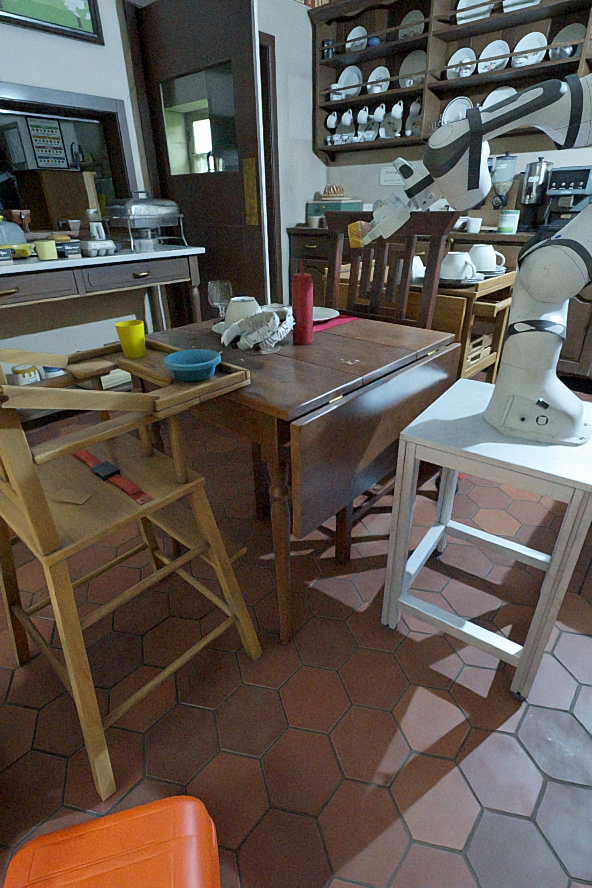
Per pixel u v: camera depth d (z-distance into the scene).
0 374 0.614
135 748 1.014
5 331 2.519
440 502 1.456
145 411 0.820
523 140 2.976
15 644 1.150
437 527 1.470
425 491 1.896
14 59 2.201
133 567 1.524
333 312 1.462
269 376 0.987
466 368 1.712
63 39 2.321
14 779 0.963
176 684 1.150
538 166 2.788
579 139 0.842
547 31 2.695
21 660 1.186
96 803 0.922
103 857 0.685
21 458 0.668
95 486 0.924
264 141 3.499
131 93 2.634
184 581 1.463
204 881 0.669
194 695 1.122
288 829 0.879
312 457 0.883
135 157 2.758
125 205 2.391
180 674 1.172
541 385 0.941
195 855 0.688
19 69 2.226
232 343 1.224
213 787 0.944
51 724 1.064
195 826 0.726
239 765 0.981
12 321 2.530
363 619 1.319
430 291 1.407
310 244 3.753
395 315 1.514
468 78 2.862
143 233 2.591
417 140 3.268
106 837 0.706
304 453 0.858
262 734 1.037
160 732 1.044
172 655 1.222
